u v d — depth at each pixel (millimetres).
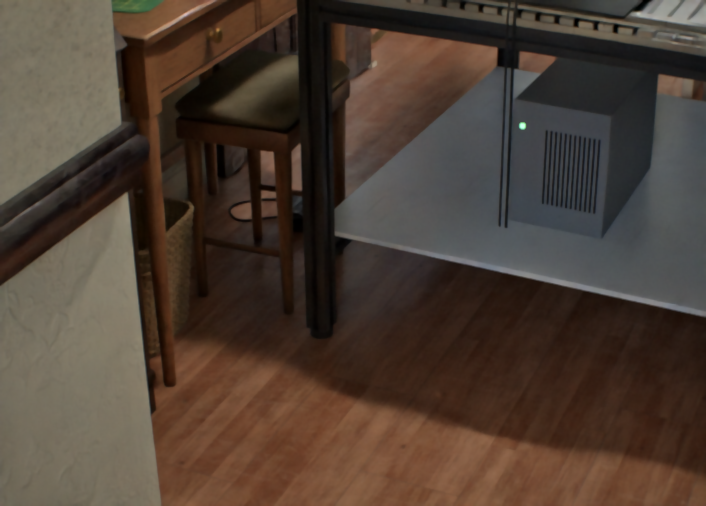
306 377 2680
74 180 1195
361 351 2765
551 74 2758
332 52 3090
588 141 2603
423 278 3035
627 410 2563
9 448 1196
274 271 3070
